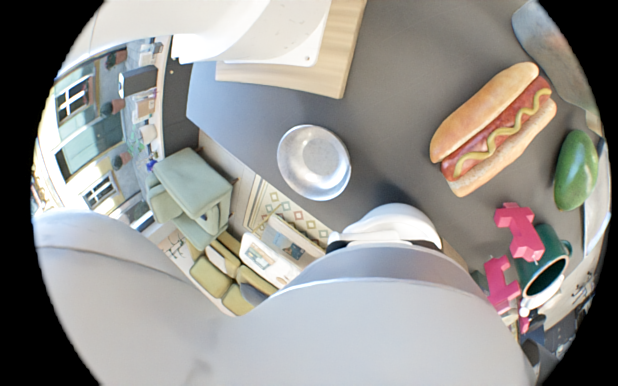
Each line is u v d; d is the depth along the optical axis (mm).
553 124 59
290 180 213
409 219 145
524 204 120
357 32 116
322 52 131
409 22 96
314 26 111
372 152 181
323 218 257
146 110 810
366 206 218
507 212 121
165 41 532
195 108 248
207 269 1880
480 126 89
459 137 103
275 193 1441
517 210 116
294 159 214
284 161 207
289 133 178
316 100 174
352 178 206
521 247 83
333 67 136
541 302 96
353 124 174
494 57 74
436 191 171
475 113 91
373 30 114
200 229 1538
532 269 89
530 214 101
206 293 1895
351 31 111
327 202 239
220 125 245
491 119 83
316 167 213
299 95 178
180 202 1060
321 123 186
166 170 1108
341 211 237
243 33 77
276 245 1564
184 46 93
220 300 1938
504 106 71
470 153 99
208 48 89
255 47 102
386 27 108
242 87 196
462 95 113
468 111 96
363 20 111
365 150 183
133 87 564
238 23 73
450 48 94
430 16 83
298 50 132
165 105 908
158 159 1235
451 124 108
